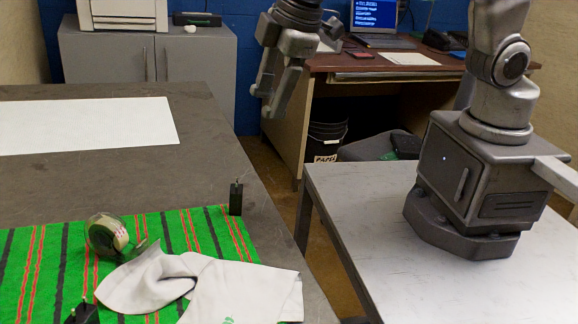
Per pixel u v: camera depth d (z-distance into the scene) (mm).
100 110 1090
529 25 2775
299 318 574
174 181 840
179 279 592
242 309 569
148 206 760
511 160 687
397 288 699
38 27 2085
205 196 806
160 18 1963
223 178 869
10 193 751
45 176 808
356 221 851
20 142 907
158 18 1960
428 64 2224
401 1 2806
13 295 556
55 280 585
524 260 799
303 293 619
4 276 582
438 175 821
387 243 800
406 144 1894
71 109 1077
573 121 2559
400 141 1920
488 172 694
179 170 878
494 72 662
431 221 799
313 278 647
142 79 2033
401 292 693
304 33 537
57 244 647
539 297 717
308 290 625
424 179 877
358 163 1067
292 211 2221
